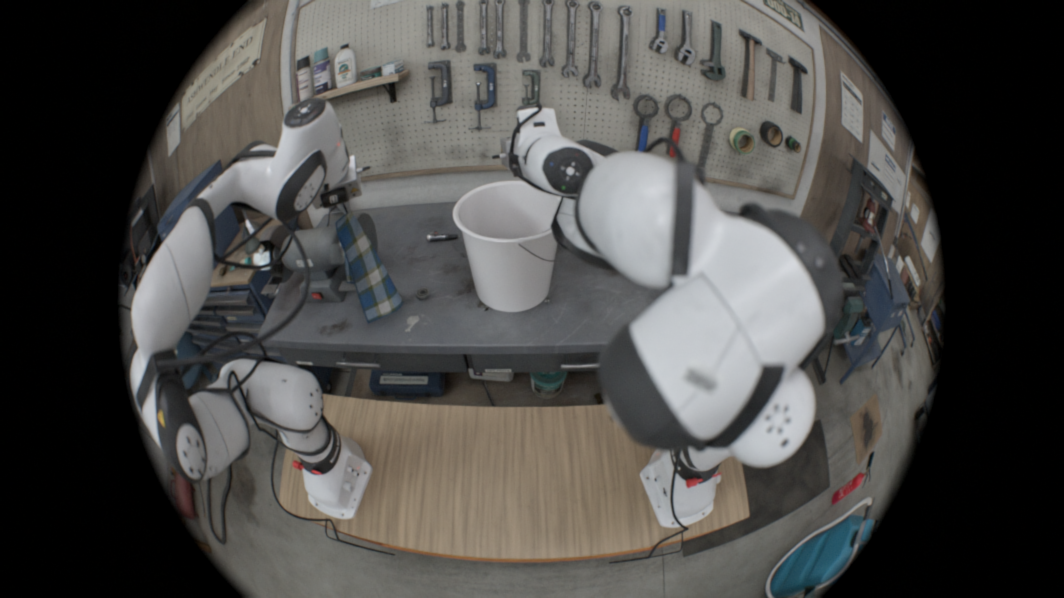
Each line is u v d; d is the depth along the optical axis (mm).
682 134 1150
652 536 597
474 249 839
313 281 957
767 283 185
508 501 669
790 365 188
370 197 1341
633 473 710
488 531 618
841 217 1073
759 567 962
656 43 865
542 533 618
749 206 216
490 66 972
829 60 599
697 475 573
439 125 1122
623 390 221
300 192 383
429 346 900
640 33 861
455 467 719
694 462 560
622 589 1072
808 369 1831
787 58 757
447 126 1128
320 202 563
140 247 573
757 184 1284
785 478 1333
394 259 1130
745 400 197
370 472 684
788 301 176
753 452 221
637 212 227
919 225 1802
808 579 453
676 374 204
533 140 533
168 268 151
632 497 669
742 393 193
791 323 176
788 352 181
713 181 1287
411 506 644
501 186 951
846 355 1871
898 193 1004
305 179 378
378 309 878
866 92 561
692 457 559
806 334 177
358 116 1049
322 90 854
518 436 778
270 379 414
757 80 910
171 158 715
